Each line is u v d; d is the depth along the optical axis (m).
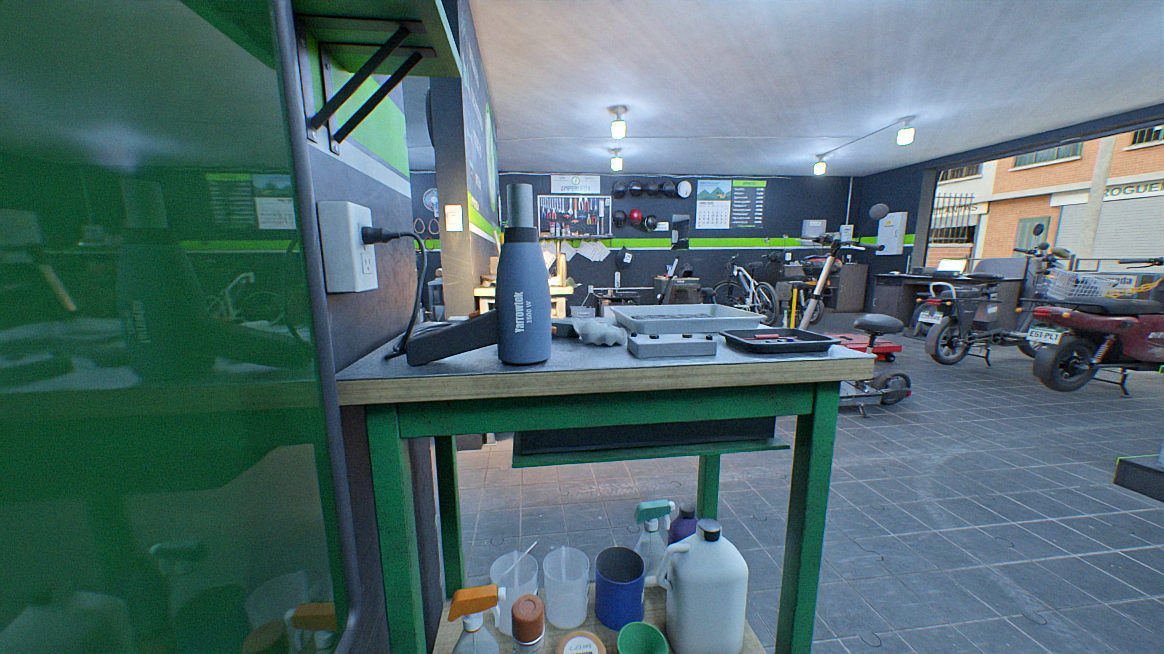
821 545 0.639
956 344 3.422
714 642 0.782
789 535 0.663
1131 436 2.172
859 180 7.011
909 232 6.189
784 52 2.717
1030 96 3.518
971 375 3.298
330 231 0.504
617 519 1.525
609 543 1.397
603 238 6.596
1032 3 2.213
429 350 0.530
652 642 0.761
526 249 0.512
